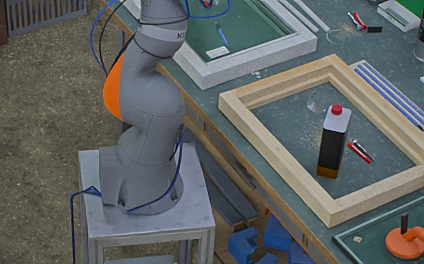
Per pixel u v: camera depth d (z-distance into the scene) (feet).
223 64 12.098
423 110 11.990
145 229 11.132
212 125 11.717
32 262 13.845
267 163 11.253
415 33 13.010
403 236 10.320
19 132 15.591
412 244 10.294
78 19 17.603
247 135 11.468
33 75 16.526
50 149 15.368
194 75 12.095
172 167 11.240
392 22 13.130
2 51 16.909
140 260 12.866
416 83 12.325
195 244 14.206
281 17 12.801
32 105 16.027
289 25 12.706
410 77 12.398
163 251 14.090
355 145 11.520
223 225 13.481
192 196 11.507
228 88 12.096
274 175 11.130
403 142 11.479
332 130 10.731
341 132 10.717
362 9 13.312
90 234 11.045
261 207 13.738
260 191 11.667
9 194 14.692
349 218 10.726
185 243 13.023
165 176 11.175
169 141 10.826
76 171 15.075
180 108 10.655
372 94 11.850
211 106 11.860
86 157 11.856
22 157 15.222
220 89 12.076
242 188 13.966
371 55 12.658
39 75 16.533
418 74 12.445
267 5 12.986
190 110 12.522
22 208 14.517
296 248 12.936
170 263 12.856
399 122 11.536
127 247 14.109
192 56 12.174
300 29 12.639
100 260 11.269
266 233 13.119
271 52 12.298
